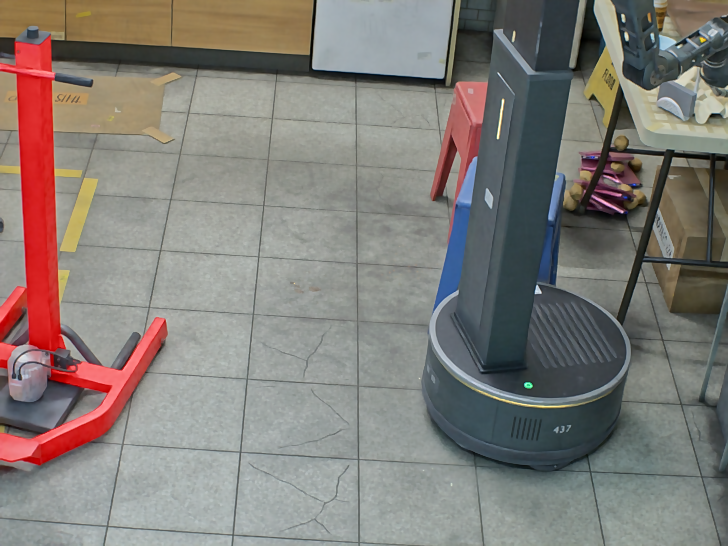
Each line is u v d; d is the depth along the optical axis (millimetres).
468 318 3673
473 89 4489
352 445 3706
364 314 4191
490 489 3606
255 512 3470
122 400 3701
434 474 3637
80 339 3758
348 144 5029
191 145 4936
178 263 4332
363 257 4440
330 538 3417
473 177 4027
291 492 3540
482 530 3480
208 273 4301
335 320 4155
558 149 3282
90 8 5266
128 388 3732
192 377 3884
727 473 3722
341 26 5304
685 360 4128
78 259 4307
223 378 3891
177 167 4805
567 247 4585
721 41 3495
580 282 4423
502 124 3327
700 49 3460
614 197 4802
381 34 5322
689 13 4379
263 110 5190
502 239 3394
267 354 3996
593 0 5852
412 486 3593
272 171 4832
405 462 3667
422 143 5079
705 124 3756
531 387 3552
